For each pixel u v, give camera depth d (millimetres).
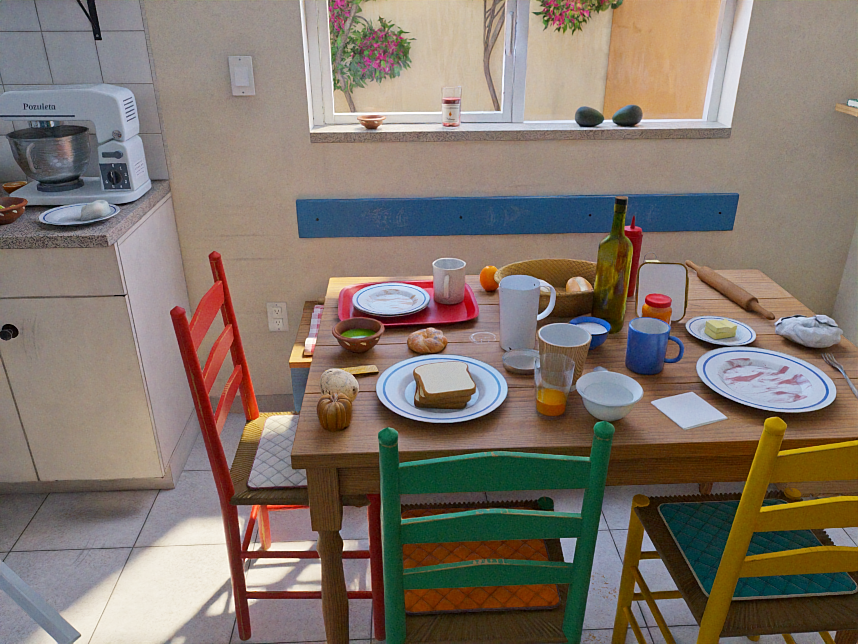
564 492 2243
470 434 1245
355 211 2325
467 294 1772
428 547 1383
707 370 1414
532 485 1041
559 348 1314
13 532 2083
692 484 2277
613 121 2293
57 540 2053
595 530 1088
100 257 1839
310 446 1214
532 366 1465
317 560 1980
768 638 1742
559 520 1085
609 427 994
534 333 1516
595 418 1290
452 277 1702
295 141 2240
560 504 2191
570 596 1174
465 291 1792
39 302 1885
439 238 2406
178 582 1908
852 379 1416
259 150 2247
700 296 1792
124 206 2002
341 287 1848
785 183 2382
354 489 1267
